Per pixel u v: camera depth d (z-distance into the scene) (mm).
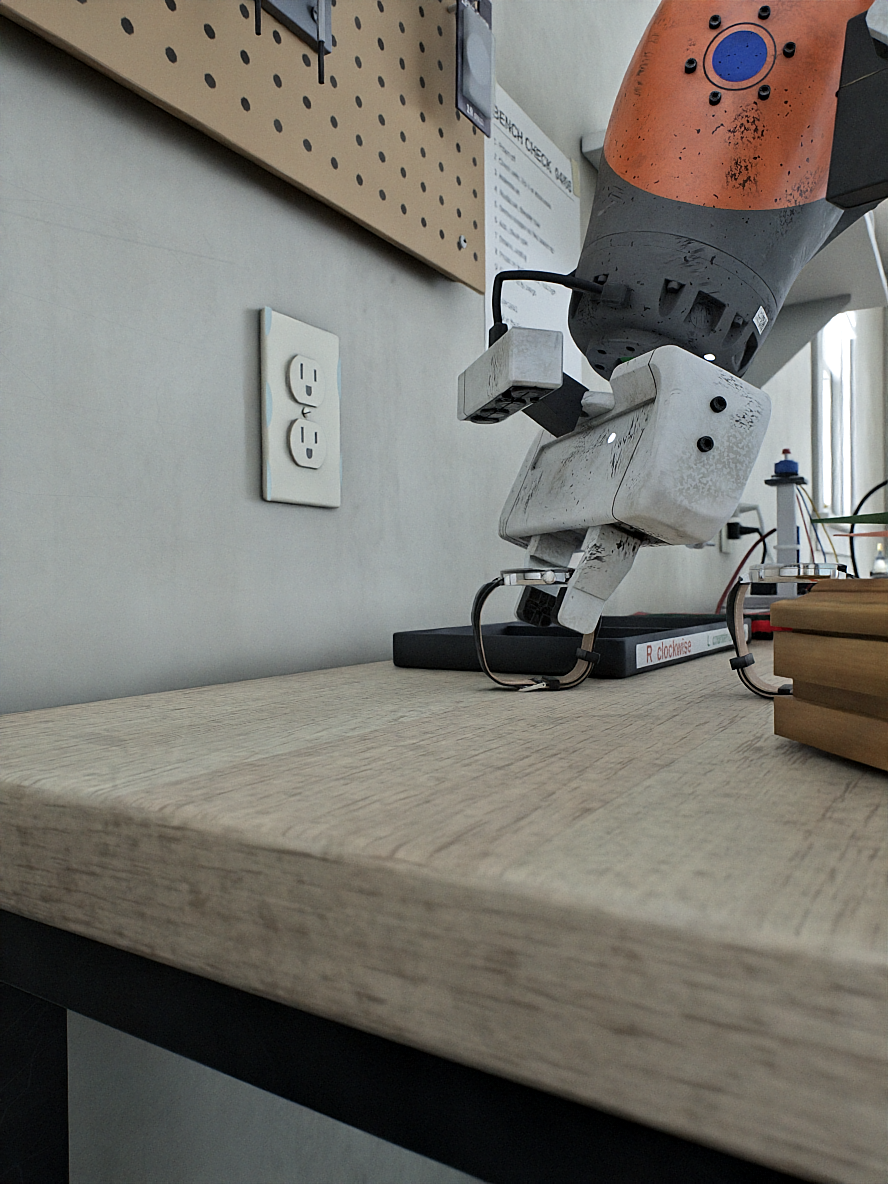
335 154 523
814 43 372
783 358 1428
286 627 516
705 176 379
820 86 374
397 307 619
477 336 721
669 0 398
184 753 262
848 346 3105
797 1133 124
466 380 432
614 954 139
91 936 211
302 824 182
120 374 415
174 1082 442
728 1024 129
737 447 331
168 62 413
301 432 517
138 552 424
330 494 544
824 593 252
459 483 695
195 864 190
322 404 538
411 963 160
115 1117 411
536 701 370
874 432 3980
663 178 386
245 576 487
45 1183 305
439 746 269
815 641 245
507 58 771
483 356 403
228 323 476
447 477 678
